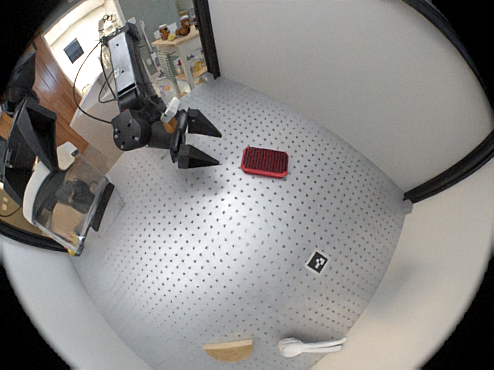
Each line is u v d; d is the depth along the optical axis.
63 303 0.138
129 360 0.164
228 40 0.435
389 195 0.410
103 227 0.387
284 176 0.449
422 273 0.168
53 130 0.083
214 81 0.627
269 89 0.543
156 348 0.248
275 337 0.281
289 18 0.259
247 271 0.360
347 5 0.139
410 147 0.290
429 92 0.144
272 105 0.554
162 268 0.362
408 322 0.103
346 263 0.348
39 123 0.059
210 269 0.363
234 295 0.336
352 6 0.134
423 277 0.157
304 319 0.298
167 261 0.370
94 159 1.571
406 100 0.218
